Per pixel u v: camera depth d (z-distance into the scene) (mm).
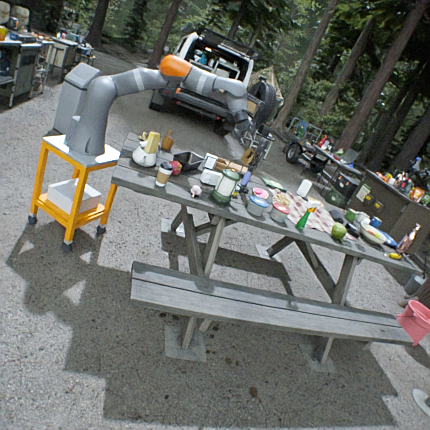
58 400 1129
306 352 1965
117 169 1458
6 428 975
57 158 2940
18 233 1847
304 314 1583
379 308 2916
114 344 1479
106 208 2106
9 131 3016
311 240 1720
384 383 1964
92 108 1643
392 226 4072
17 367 1167
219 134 7148
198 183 1722
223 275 2388
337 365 1962
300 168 7638
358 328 1657
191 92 6093
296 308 1604
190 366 1541
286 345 1963
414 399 1925
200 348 1674
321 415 1553
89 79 3229
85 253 1969
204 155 5088
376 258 1880
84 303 1621
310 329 1490
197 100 6062
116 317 1633
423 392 2022
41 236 1920
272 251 2917
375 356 2201
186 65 1647
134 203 2802
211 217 1658
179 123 6485
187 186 1624
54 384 1177
